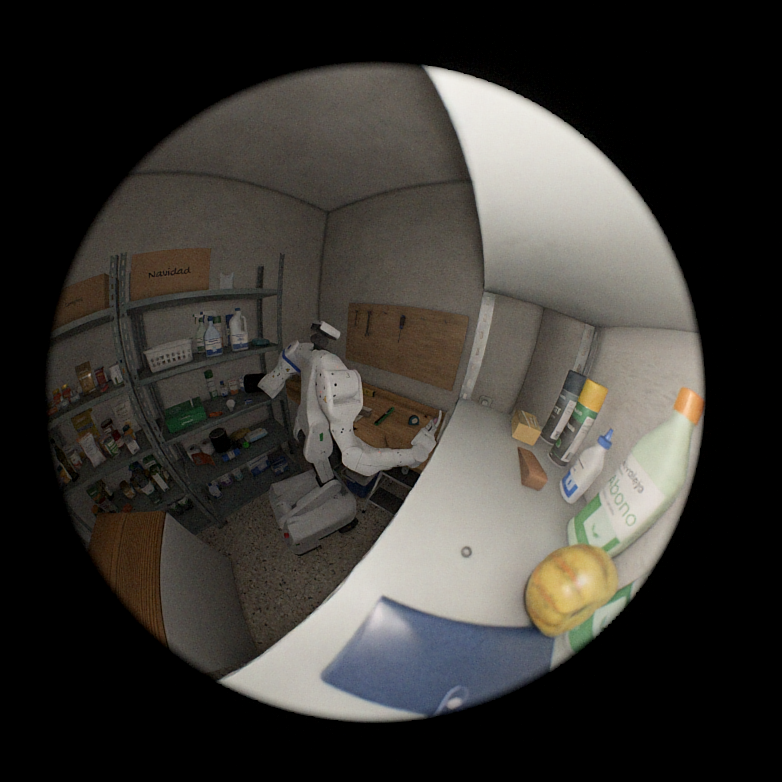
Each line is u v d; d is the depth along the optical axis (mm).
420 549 136
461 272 870
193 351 821
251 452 1122
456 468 248
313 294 1536
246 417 1351
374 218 1012
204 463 882
